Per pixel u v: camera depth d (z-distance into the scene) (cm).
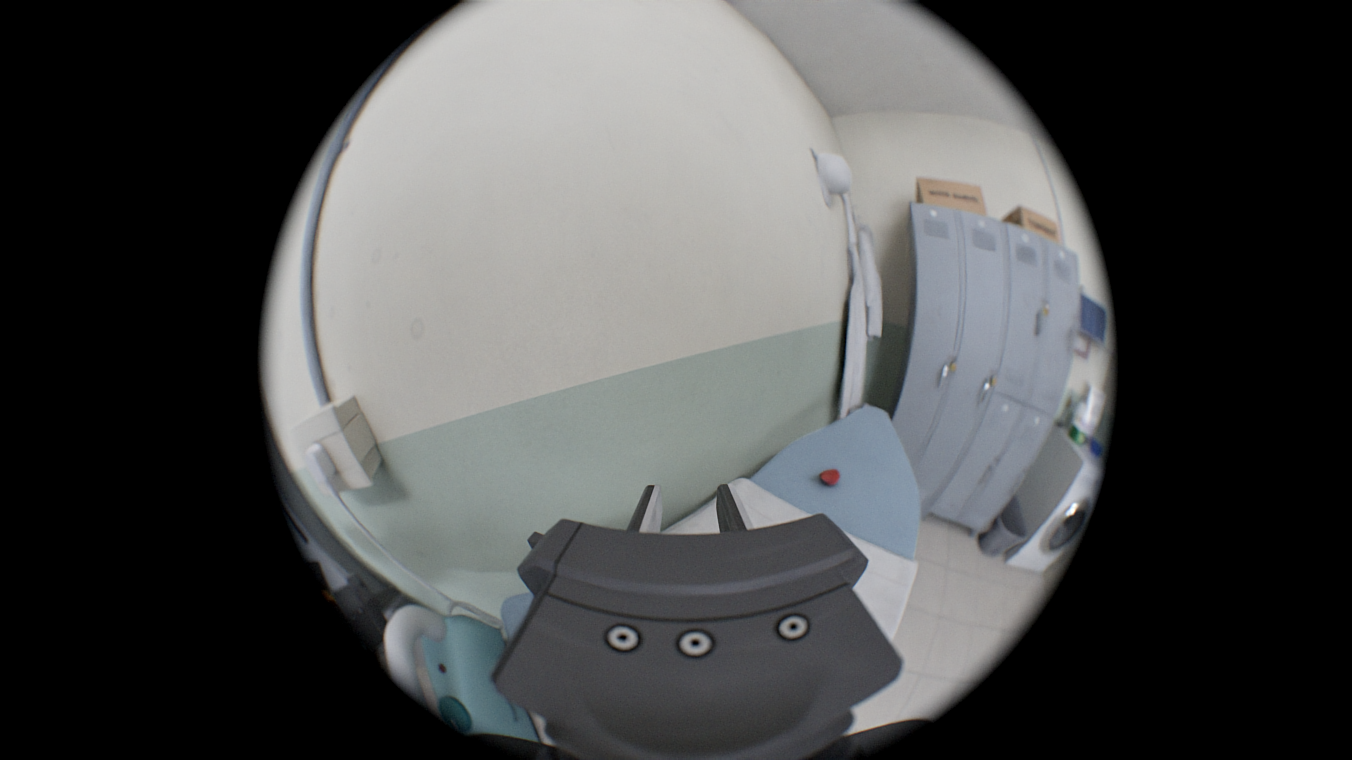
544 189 12.9
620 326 22.8
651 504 9.2
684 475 35.5
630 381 25.1
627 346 23.9
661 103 14.7
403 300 6.4
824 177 47.2
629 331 23.6
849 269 83.0
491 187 9.2
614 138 14.4
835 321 75.0
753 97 22.5
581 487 23.4
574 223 16.4
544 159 11.3
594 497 25.0
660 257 23.5
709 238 27.1
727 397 37.4
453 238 8.7
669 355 27.8
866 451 36.1
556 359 19.1
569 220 15.9
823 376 76.4
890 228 82.0
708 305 29.9
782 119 30.7
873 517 20.6
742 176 27.7
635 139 15.9
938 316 53.1
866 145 60.8
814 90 42.6
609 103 11.3
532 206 12.9
